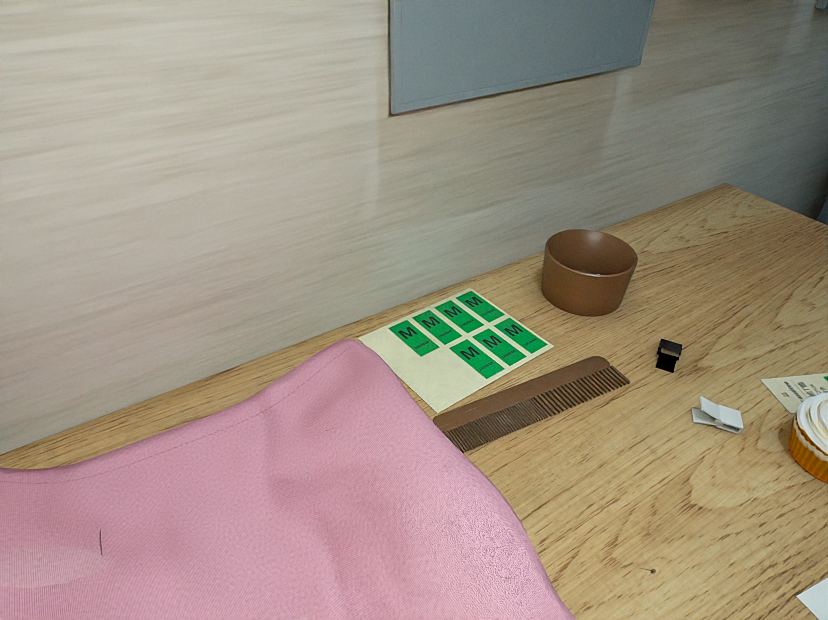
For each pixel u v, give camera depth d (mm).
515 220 632
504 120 548
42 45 326
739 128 794
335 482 375
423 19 402
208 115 396
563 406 488
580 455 448
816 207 1100
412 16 397
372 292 568
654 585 369
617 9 498
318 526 371
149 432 455
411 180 523
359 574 332
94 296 416
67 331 419
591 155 646
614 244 614
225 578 351
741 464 445
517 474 433
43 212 370
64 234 384
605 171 676
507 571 287
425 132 504
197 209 426
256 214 454
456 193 562
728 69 707
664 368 526
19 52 322
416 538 314
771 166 907
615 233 720
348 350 472
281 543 373
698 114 721
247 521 387
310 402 452
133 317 442
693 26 630
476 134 537
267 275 489
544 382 504
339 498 367
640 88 634
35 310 399
